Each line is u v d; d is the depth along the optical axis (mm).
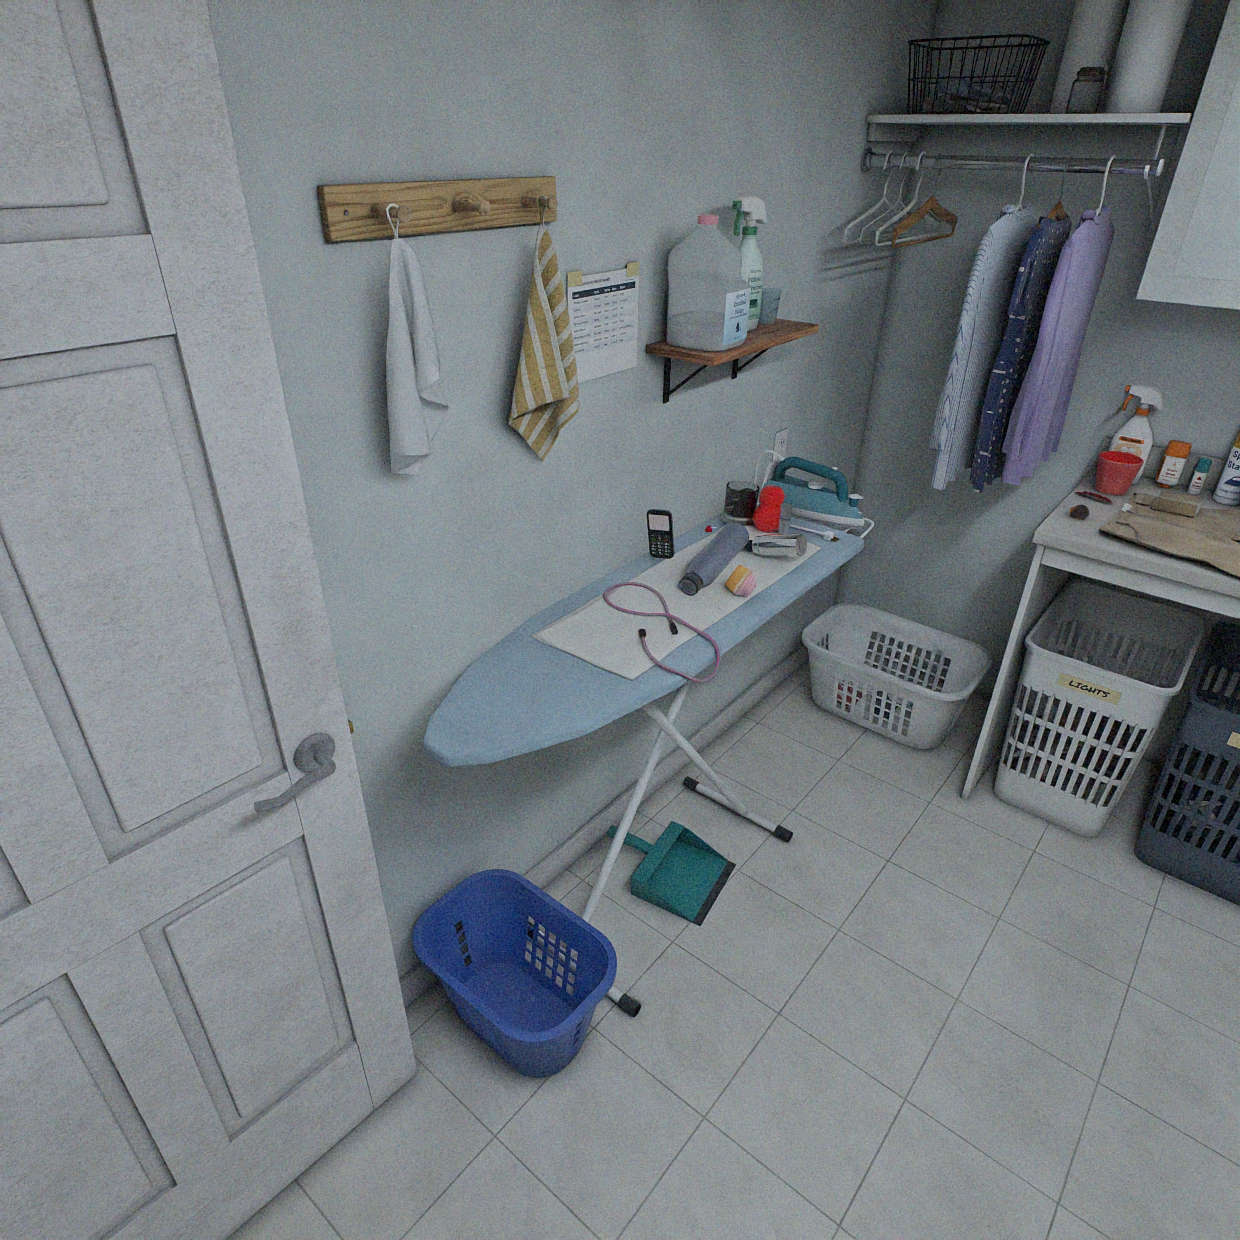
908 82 2148
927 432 2755
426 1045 1825
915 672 3116
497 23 1249
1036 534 2053
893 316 2679
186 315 900
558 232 1484
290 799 1170
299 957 1381
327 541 1325
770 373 2246
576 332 1600
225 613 1070
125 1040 1178
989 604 2850
